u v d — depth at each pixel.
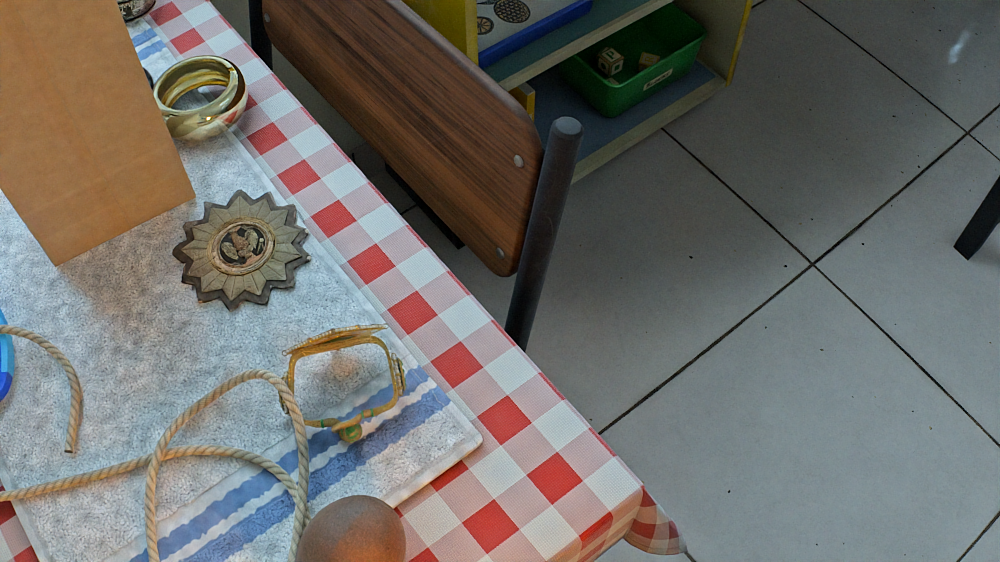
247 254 0.636
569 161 0.604
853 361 1.439
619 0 1.328
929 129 1.713
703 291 1.510
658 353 1.449
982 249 1.559
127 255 0.641
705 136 1.691
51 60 0.500
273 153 0.696
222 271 0.628
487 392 0.589
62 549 0.523
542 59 1.260
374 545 0.480
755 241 1.564
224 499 0.545
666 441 1.369
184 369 0.592
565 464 0.563
